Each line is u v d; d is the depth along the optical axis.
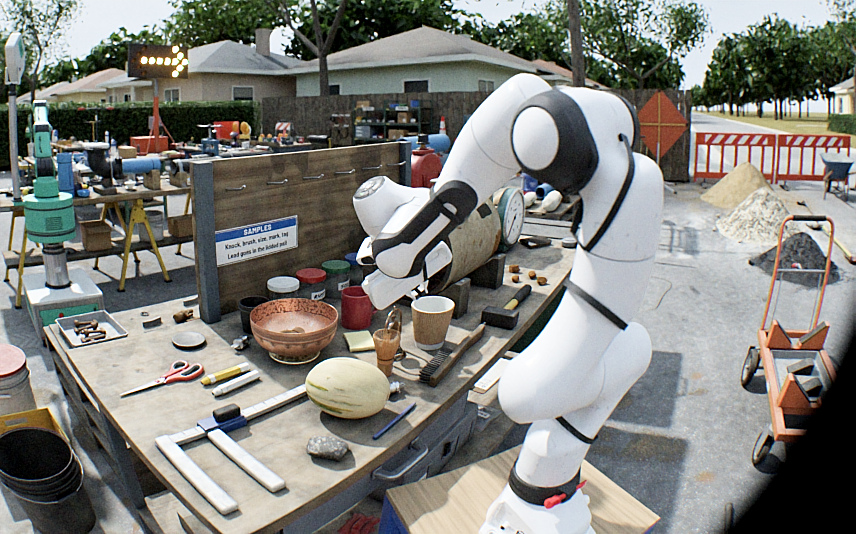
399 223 0.778
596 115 0.443
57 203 2.486
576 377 0.410
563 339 0.439
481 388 1.574
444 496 0.584
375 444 0.645
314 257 1.463
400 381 0.855
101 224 3.696
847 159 2.963
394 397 0.794
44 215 2.433
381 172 1.690
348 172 1.476
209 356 0.978
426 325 0.974
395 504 0.583
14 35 2.402
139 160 3.602
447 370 0.860
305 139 14.064
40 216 2.425
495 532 0.453
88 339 1.709
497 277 1.311
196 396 0.801
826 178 3.359
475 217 1.280
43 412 1.424
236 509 0.476
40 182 2.526
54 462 1.109
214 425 0.676
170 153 10.291
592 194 0.441
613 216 0.404
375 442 0.651
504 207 1.623
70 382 1.551
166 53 10.355
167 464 0.573
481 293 1.297
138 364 0.907
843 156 3.145
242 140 8.009
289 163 1.385
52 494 0.865
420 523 0.522
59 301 2.366
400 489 0.624
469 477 0.625
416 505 0.572
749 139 5.151
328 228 1.504
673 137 6.132
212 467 0.580
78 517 0.921
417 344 1.001
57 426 1.394
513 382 0.452
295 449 0.640
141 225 3.819
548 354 0.443
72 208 2.625
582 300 0.434
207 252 1.157
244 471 0.575
